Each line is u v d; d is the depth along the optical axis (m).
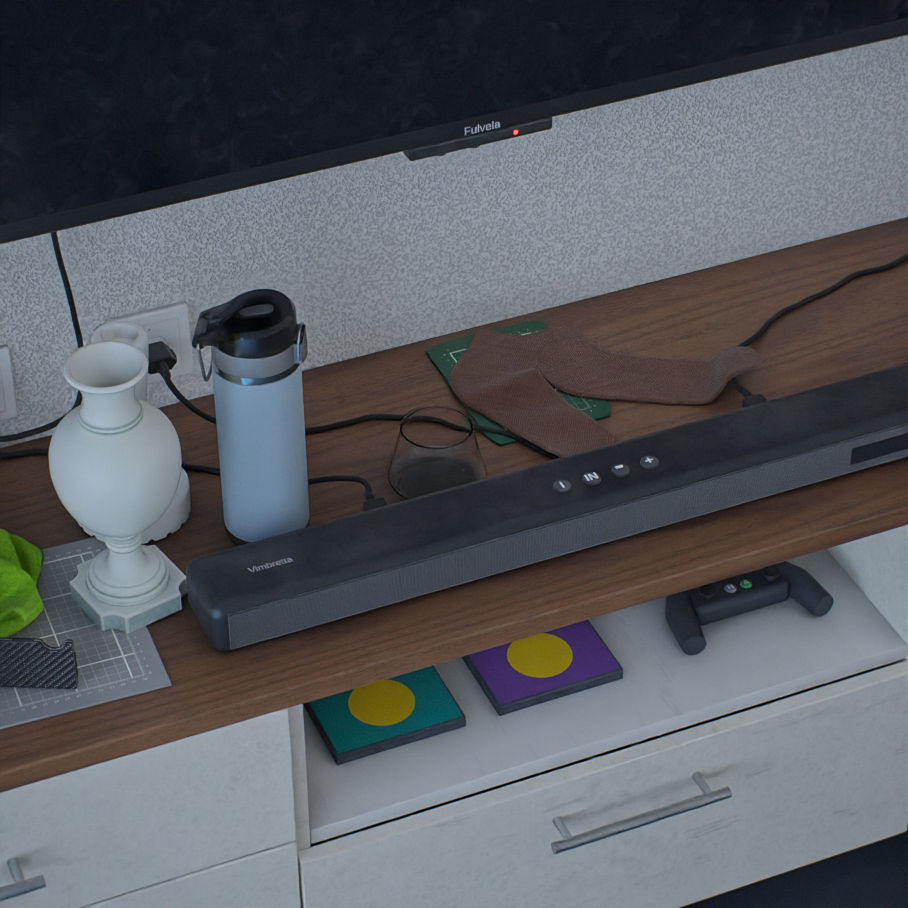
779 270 2.875
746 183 2.839
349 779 2.567
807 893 2.876
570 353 2.748
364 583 2.407
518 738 2.609
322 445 2.640
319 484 2.592
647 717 2.631
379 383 2.720
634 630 2.732
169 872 2.442
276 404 2.399
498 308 2.800
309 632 2.423
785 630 2.730
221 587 2.381
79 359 2.317
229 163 2.469
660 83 2.619
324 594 2.395
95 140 2.398
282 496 2.463
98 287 2.583
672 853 2.721
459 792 2.567
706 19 2.596
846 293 2.840
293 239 2.643
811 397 2.596
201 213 2.582
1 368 2.580
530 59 2.539
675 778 2.655
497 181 2.704
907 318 2.803
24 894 2.384
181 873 2.449
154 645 2.407
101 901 2.432
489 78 2.532
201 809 2.412
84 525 2.362
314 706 2.628
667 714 2.635
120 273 2.584
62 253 2.544
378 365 2.744
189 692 2.362
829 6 2.648
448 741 2.607
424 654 2.409
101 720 2.335
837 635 2.724
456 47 2.497
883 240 2.919
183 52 2.382
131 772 2.350
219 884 2.478
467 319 2.792
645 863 2.713
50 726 2.330
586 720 2.629
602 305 2.826
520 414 2.666
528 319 2.806
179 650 2.406
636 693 2.658
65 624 2.430
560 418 2.659
